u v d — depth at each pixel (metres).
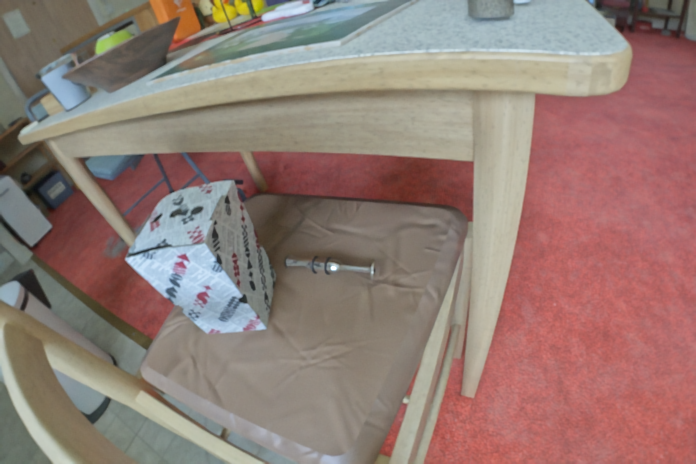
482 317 0.441
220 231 0.308
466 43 0.180
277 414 0.308
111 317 1.128
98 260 1.443
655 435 0.510
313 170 1.532
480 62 0.170
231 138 0.392
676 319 0.665
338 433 0.284
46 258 1.620
